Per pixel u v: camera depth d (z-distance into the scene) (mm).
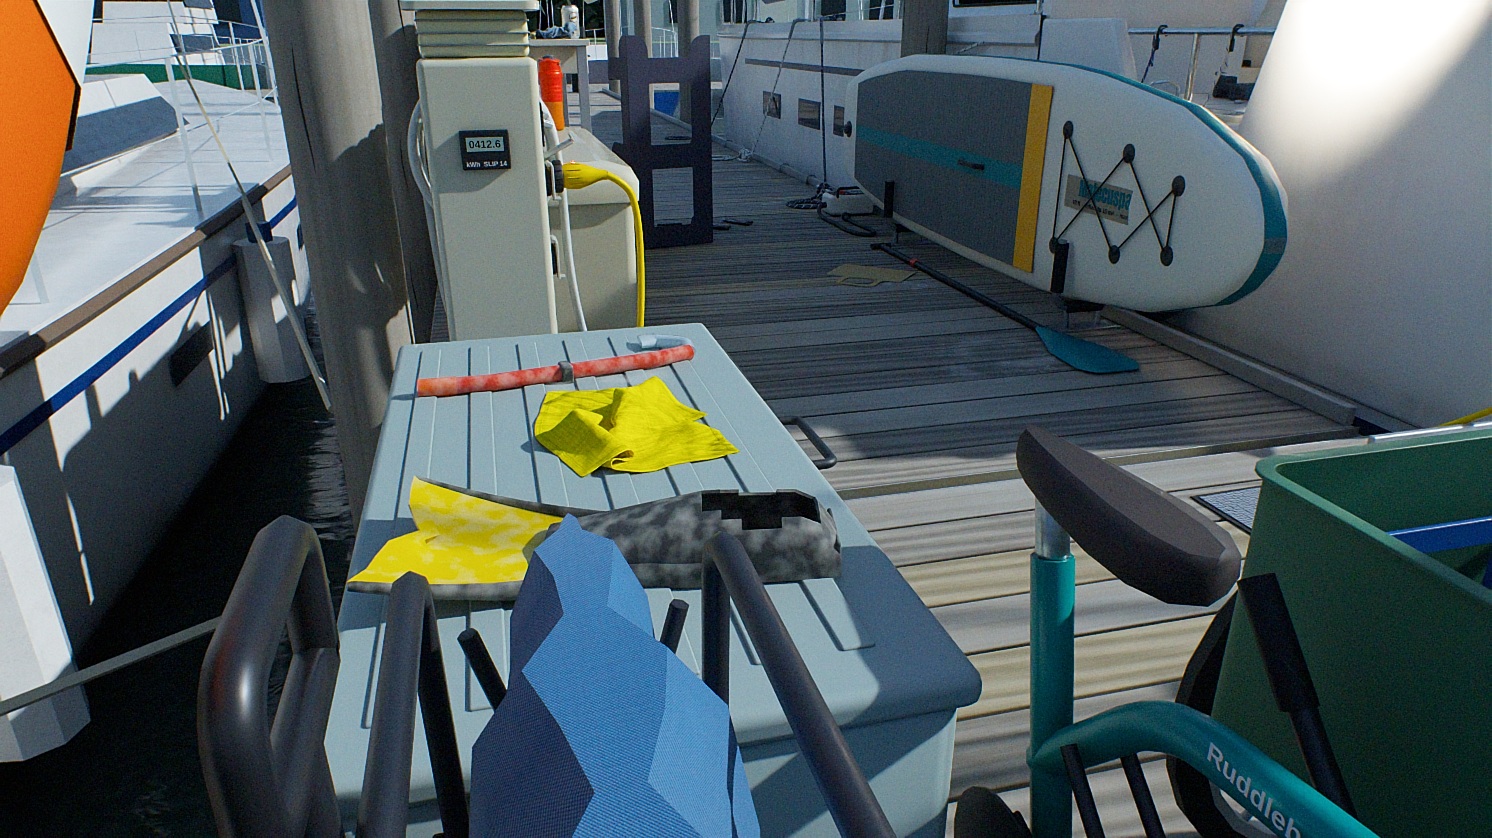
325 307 2368
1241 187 2380
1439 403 2534
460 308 2138
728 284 3835
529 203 2094
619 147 4397
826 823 745
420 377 1342
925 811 767
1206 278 2518
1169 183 2645
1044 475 788
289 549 330
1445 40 2422
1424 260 2535
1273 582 786
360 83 2212
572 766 344
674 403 1244
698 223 4521
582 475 1046
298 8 2104
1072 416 2513
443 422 1195
